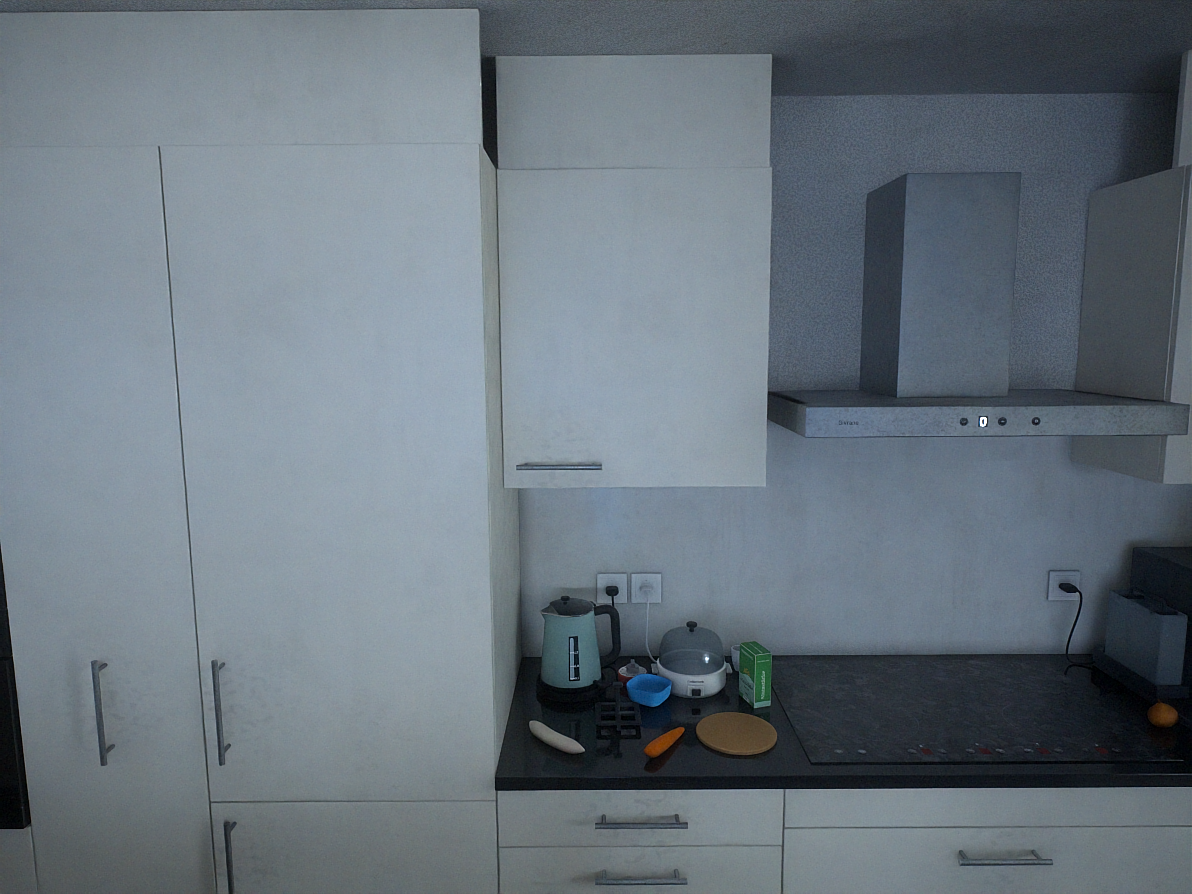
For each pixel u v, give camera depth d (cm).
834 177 206.5
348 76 148.8
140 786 165.6
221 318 152.6
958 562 219.7
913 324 184.4
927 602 221.3
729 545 219.2
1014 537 218.7
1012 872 167.7
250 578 159.5
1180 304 175.4
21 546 158.7
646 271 174.7
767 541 219.0
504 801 165.8
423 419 155.1
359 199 149.5
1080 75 189.1
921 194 180.5
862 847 167.0
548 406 178.8
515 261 174.5
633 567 220.1
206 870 168.1
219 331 152.9
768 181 172.1
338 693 162.7
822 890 168.4
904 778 162.7
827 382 213.7
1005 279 183.0
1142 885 168.0
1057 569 219.9
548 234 173.7
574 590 221.1
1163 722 179.4
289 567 159.2
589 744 175.7
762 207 172.8
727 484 181.1
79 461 156.4
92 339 153.2
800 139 205.3
